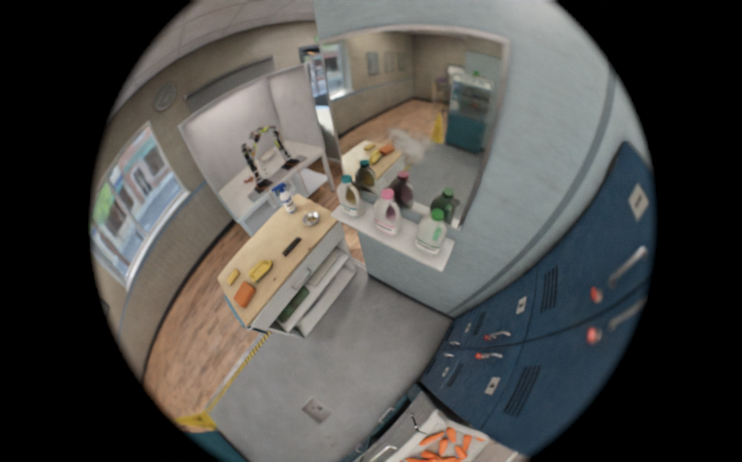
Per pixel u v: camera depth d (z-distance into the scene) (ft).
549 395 0.292
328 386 3.537
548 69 0.455
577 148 0.650
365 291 5.459
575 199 0.882
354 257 6.254
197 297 5.057
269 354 4.054
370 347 4.331
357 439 2.287
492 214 1.678
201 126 3.971
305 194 7.379
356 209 2.537
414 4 0.609
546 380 0.432
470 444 1.067
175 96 2.424
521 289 1.686
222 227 7.085
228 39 2.764
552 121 0.709
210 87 3.653
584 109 0.412
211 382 2.712
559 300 0.846
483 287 2.625
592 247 0.619
